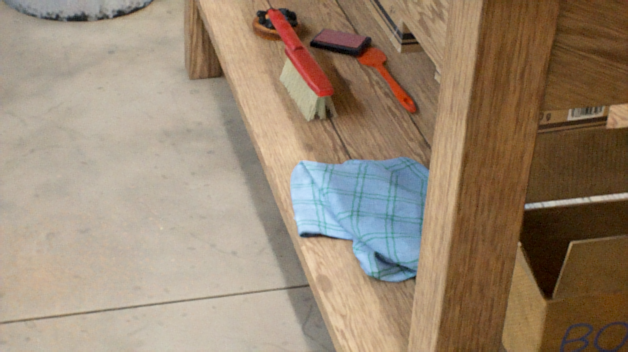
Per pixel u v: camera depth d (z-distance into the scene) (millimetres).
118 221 1962
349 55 2081
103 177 2073
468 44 895
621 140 1463
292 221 1637
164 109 2287
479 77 895
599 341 1357
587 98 945
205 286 1826
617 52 928
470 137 924
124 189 2044
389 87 1987
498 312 1035
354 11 2238
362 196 1642
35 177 2062
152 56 2474
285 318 1771
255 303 1797
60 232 1927
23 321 1742
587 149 1454
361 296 1503
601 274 1287
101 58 2455
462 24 904
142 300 1789
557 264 1517
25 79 2361
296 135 1836
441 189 985
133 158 2131
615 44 924
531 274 1280
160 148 2164
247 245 1923
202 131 2224
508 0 865
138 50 2495
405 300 1501
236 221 1979
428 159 1796
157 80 2386
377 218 1595
